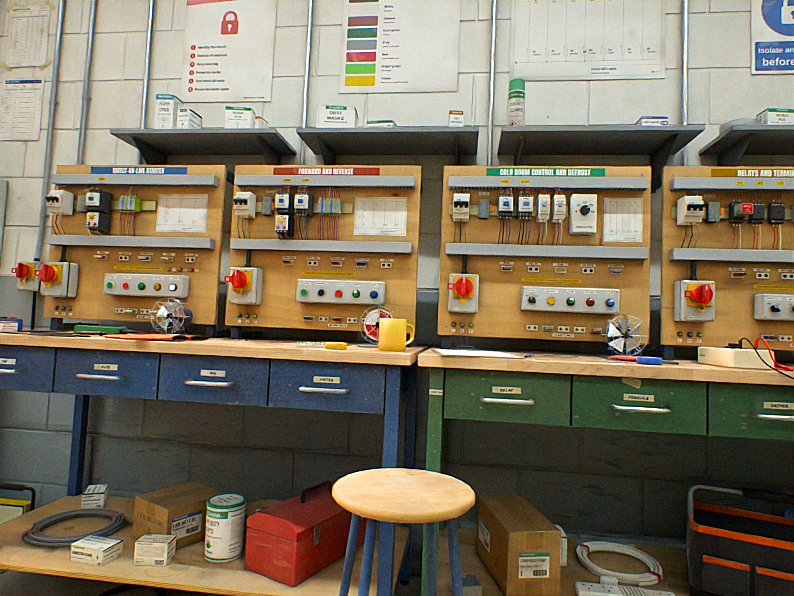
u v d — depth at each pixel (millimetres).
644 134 1767
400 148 2010
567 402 1340
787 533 1547
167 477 2120
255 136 1946
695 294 1566
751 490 1499
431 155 2075
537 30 2052
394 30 2127
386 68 2120
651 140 1818
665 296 1668
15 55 2347
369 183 1778
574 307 1653
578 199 1680
